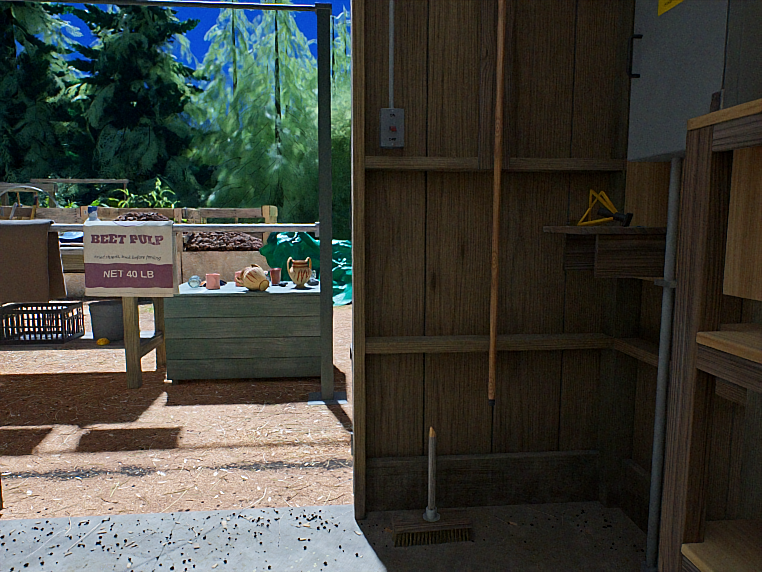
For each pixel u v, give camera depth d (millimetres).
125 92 21147
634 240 1501
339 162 18173
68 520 1850
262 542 1725
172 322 3324
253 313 3362
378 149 1803
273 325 3382
